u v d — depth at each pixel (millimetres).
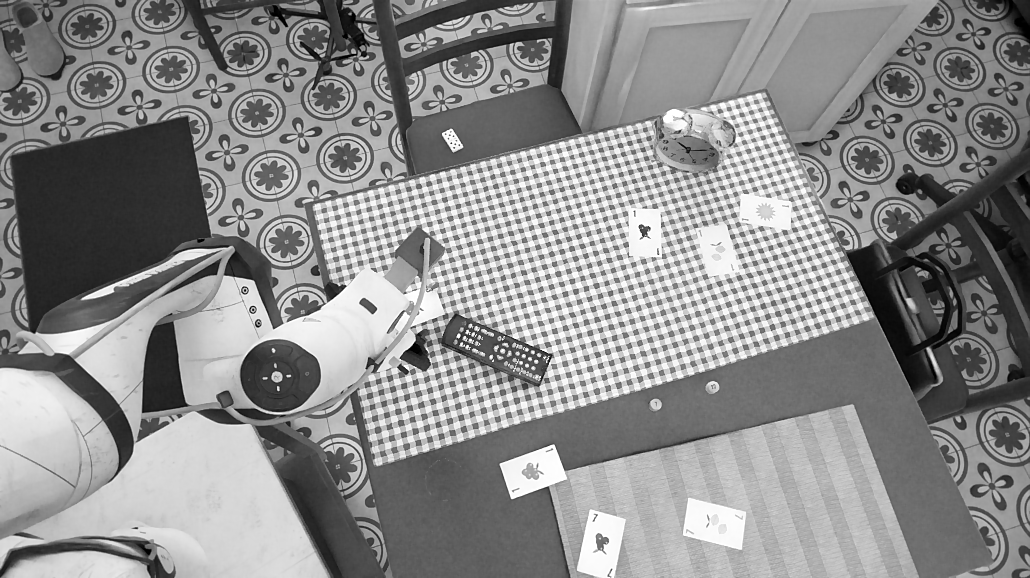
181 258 705
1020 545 1783
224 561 1046
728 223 1189
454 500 1033
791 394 1104
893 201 2066
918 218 2052
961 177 2100
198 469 1084
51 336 556
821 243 1185
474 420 1069
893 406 1105
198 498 1072
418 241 850
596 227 1176
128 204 1951
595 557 1012
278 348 678
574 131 1563
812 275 1166
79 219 1932
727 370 1111
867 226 2037
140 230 1930
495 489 1040
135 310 577
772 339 1129
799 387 1108
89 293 612
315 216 1159
